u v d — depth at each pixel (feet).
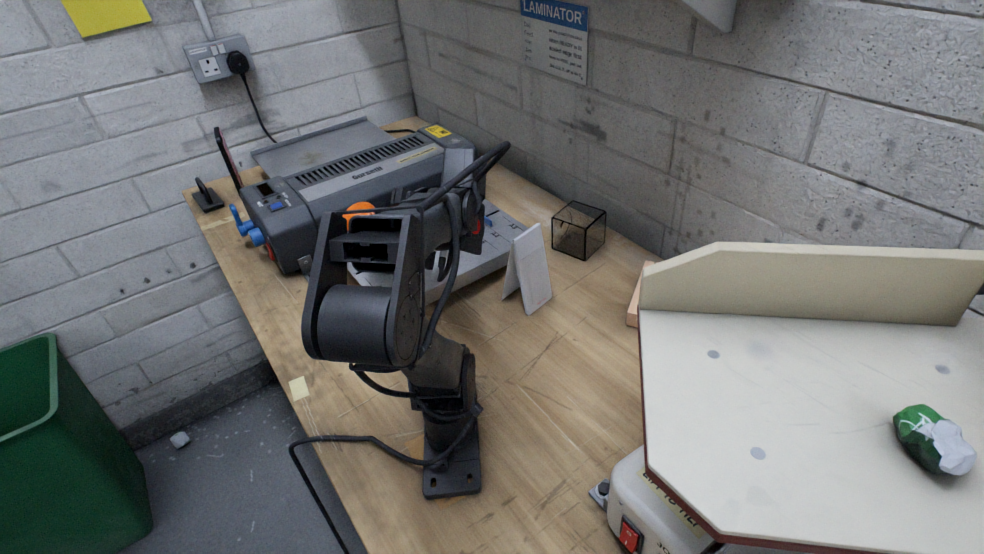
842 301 1.783
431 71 5.251
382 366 1.598
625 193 3.697
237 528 5.099
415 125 5.355
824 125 2.426
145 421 5.766
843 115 2.343
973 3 1.850
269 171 4.306
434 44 4.985
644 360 1.752
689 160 3.130
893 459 1.426
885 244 2.422
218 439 5.913
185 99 4.573
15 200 4.222
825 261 1.697
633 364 2.743
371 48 5.305
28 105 3.997
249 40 4.648
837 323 1.824
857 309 1.794
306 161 4.406
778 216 2.806
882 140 2.258
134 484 5.134
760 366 1.701
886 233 2.399
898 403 1.561
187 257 5.209
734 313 1.885
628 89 3.285
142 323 5.253
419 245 1.518
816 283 1.754
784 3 2.348
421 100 5.700
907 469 1.402
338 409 2.642
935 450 1.330
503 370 2.769
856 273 1.708
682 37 2.828
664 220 3.498
